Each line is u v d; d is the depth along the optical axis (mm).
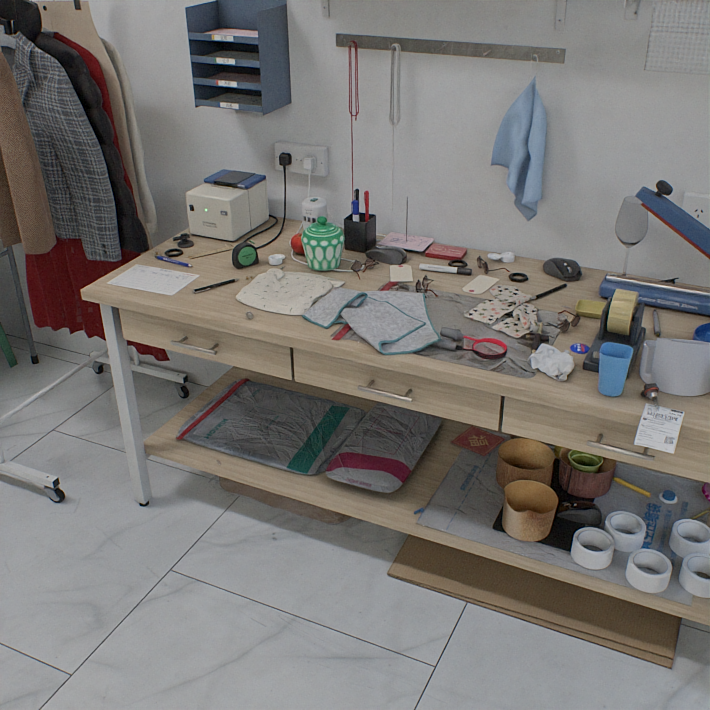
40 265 2940
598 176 2272
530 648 2165
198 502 2682
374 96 2445
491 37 2228
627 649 2147
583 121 2224
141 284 2310
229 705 2027
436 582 2345
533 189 2271
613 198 2281
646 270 2331
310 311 2121
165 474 2808
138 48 2720
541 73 2215
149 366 3235
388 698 2039
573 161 2282
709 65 1867
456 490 2401
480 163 2398
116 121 2574
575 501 2296
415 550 2457
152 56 2711
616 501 2350
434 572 2379
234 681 2087
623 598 2055
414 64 2351
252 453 2550
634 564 2065
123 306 2244
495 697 2038
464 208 2482
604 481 2324
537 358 1927
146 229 2733
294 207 2737
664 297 2122
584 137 2241
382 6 2316
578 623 2212
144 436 2999
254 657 2150
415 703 2026
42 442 2975
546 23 2154
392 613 2272
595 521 2259
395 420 2590
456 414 1960
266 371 2157
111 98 2540
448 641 2191
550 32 2160
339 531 2556
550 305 2172
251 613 2278
